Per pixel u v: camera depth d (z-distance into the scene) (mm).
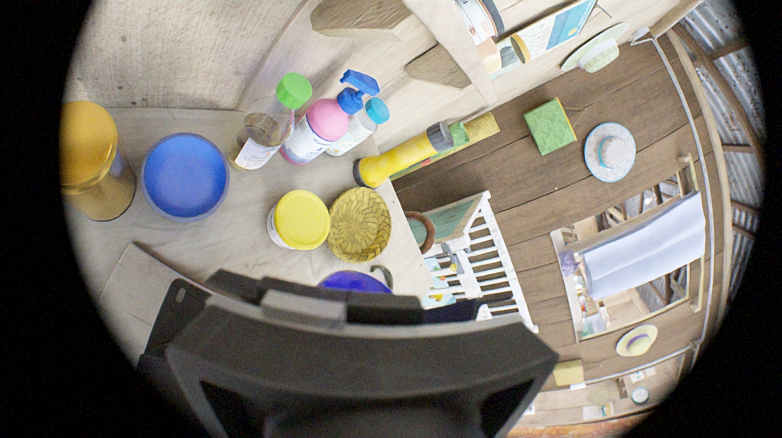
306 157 298
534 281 1050
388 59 333
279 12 162
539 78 867
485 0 166
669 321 541
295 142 275
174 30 104
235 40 161
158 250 111
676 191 1462
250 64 203
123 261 70
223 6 120
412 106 605
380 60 327
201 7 107
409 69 363
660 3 367
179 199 144
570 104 938
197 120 197
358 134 347
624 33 608
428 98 593
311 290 50
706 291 416
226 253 175
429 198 1361
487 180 1180
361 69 329
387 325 51
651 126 716
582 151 923
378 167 405
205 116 208
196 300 112
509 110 1098
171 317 83
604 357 750
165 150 138
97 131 50
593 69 643
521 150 1082
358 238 354
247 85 242
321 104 258
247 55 188
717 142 462
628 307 1774
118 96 99
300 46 221
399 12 132
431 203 1356
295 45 215
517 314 57
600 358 765
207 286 139
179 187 148
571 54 666
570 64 753
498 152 1143
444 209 1245
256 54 195
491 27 187
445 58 331
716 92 487
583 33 493
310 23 196
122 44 70
